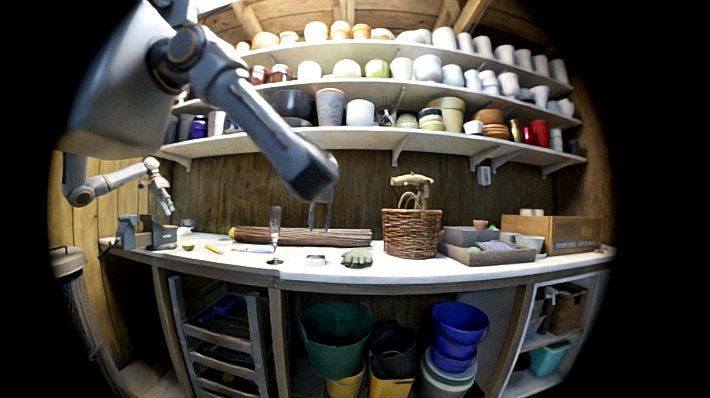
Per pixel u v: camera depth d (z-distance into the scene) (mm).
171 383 700
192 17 292
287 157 276
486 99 781
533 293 486
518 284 491
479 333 573
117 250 651
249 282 577
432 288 523
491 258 524
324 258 617
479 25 814
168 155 1004
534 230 631
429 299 1077
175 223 1240
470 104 865
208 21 867
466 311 775
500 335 605
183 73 222
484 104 830
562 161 785
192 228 1223
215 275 589
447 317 824
